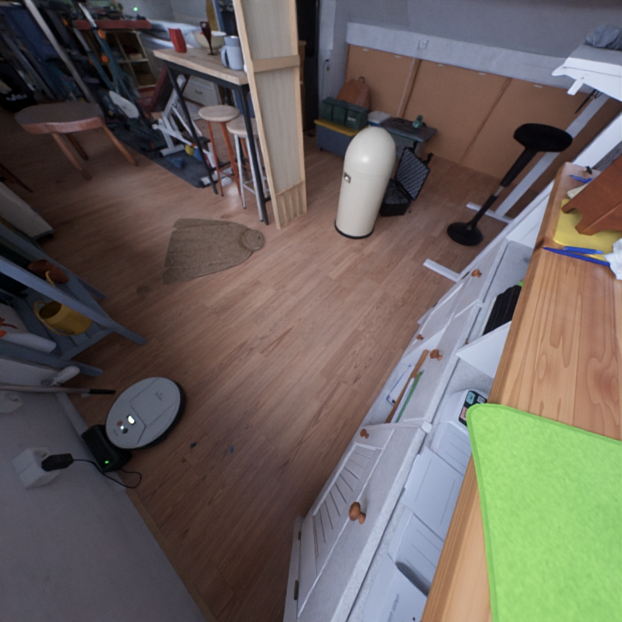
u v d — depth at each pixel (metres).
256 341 1.275
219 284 1.492
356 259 1.719
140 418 0.949
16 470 0.644
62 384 1.080
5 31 2.522
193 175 2.252
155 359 1.178
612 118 1.950
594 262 0.374
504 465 0.200
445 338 0.636
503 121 2.367
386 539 0.328
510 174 1.485
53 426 0.863
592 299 0.328
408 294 1.552
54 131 1.775
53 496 0.663
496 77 2.217
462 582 0.159
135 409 0.964
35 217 1.491
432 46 2.302
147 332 1.262
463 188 2.495
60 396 1.012
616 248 0.385
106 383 1.095
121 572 0.638
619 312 0.317
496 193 1.615
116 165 2.284
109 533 0.699
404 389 0.784
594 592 0.159
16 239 0.954
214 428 1.017
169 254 1.594
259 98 1.194
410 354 0.987
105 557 0.638
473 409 0.241
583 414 0.232
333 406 1.104
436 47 2.289
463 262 1.782
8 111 2.875
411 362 1.028
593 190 0.410
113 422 0.931
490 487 0.190
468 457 0.360
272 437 1.012
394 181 2.184
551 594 0.157
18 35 2.456
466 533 0.175
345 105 2.356
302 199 1.923
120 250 1.610
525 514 0.182
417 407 0.489
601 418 0.231
